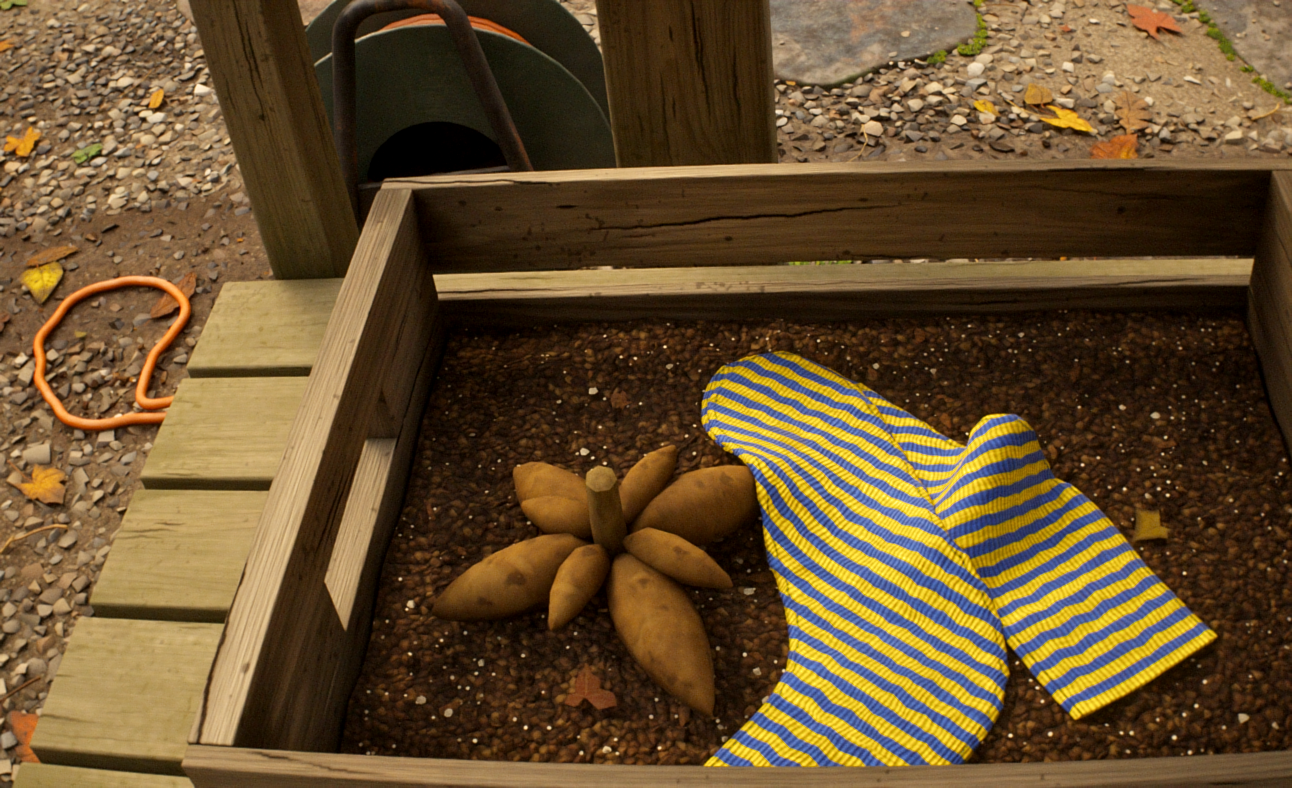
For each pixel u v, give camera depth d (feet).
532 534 1.864
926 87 4.642
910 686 1.601
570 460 1.962
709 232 2.038
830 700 1.596
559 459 1.962
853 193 1.970
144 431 3.785
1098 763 1.240
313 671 1.587
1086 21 4.872
